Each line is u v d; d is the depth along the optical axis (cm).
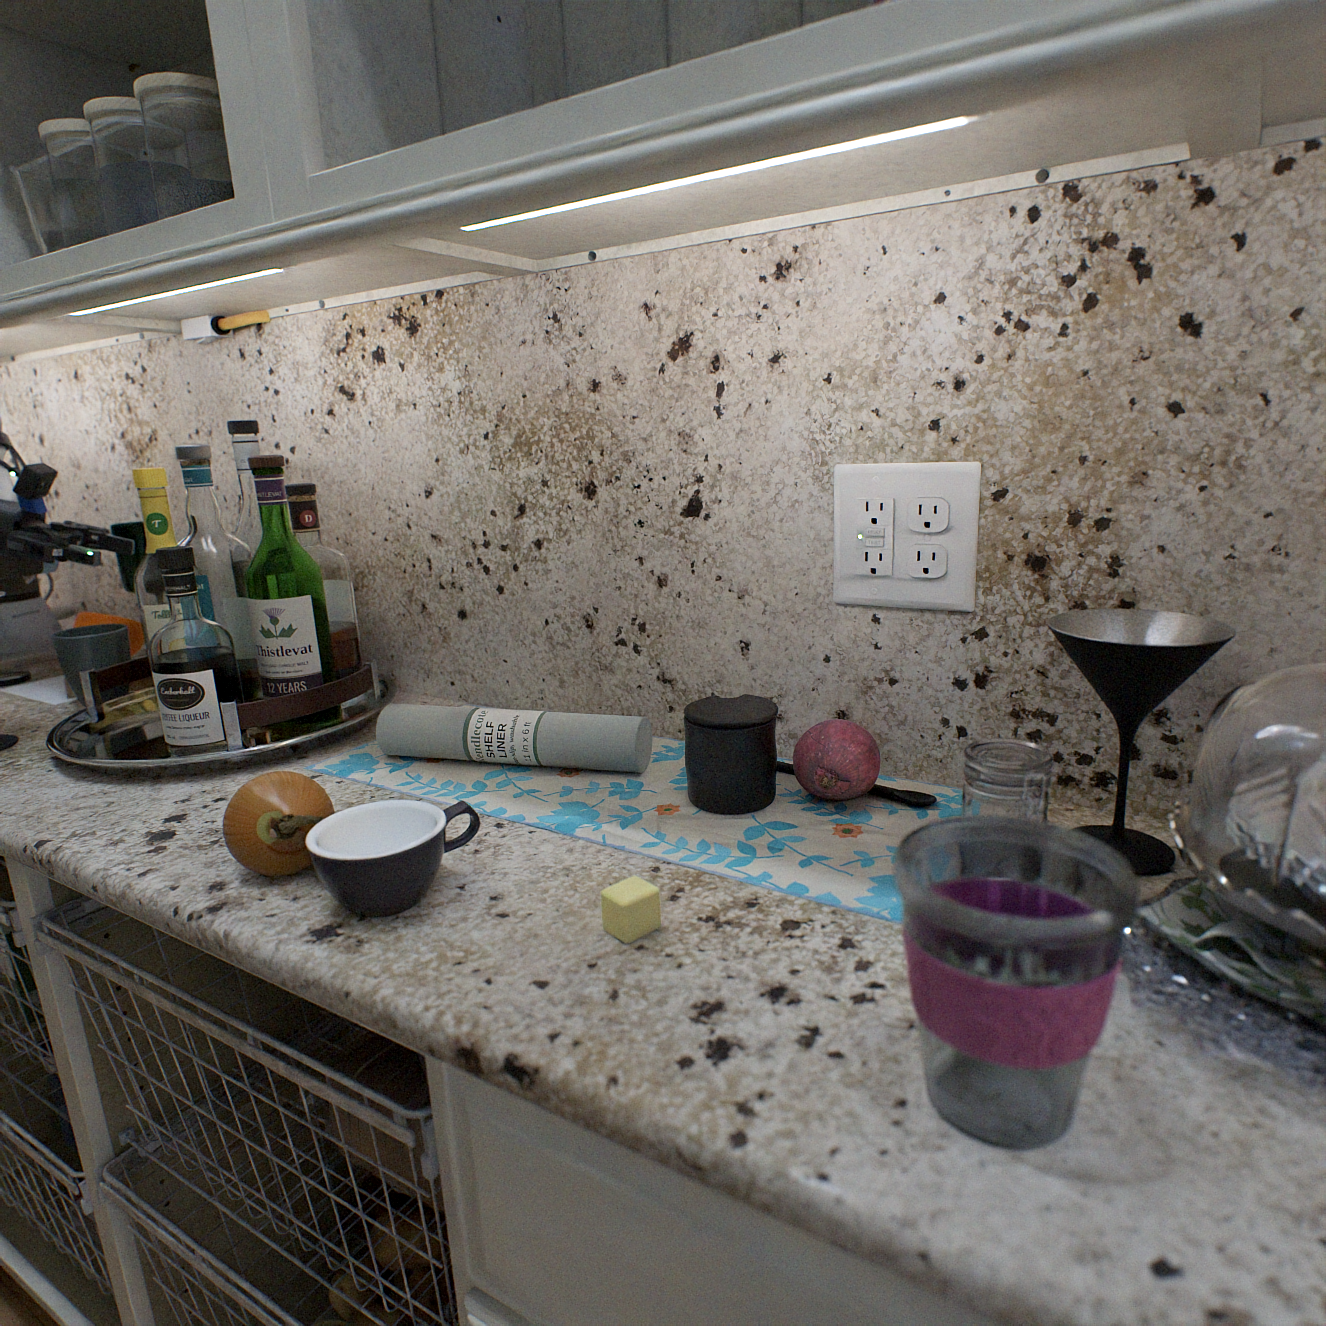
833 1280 40.8
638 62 80.1
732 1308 44.4
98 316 111.5
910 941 39.9
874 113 42.1
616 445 90.1
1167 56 36.5
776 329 78.3
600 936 58.0
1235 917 50.8
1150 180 61.5
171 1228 87.6
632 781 82.9
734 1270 43.6
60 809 83.0
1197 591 65.8
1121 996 49.7
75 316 109.3
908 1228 36.2
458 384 99.4
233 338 118.6
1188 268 61.5
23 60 102.2
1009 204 66.4
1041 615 72.0
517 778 85.3
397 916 61.5
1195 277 61.4
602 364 88.7
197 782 88.3
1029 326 67.6
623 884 58.4
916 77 40.7
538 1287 53.0
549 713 86.9
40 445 153.2
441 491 104.7
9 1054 140.3
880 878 63.5
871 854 67.2
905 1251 36.0
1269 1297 32.6
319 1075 120.1
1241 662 65.3
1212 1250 34.5
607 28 80.9
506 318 93.7
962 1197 37.3
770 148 46.2
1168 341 63.1
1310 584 62.0
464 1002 51.8
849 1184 38.2
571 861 68.4
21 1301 134.8
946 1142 40.2
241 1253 112.5
